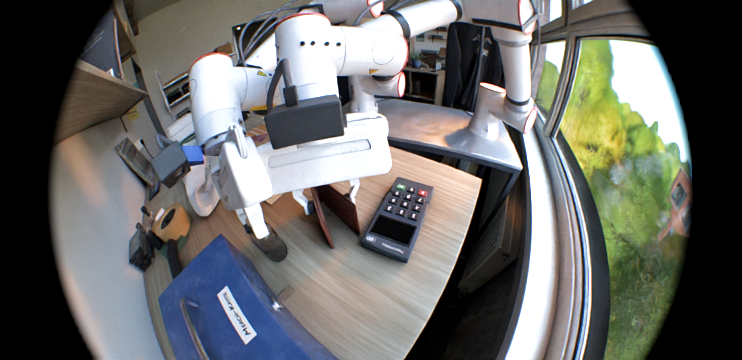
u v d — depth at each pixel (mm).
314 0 335
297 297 241
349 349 188
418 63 2067
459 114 856
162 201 415
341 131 156
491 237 747
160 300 125
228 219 351
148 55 910
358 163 257
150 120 1102
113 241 140
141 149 609
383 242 281
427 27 300
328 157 245
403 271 266
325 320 217
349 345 192
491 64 825
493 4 203
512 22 207
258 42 5380
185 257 273
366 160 258
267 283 254
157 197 436
